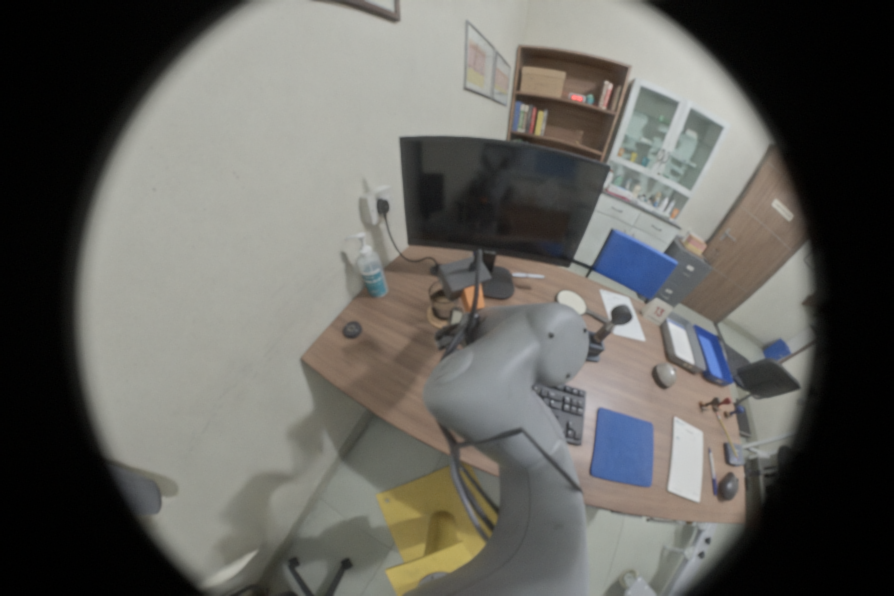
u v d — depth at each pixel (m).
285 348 0.432
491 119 1.020
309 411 0.574
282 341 0.418
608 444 0.331
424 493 0.786
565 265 0.529
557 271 0.705
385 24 0.219
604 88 0.797
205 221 0.187
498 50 0.658
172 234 0.145
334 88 0.256
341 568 0.468
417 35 0.299
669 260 0.673
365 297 0.610
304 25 0.122
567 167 0.345
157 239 0.126
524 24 0.708
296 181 0.308
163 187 0.109
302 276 0.420
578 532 0.066
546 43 0.802
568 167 0.344
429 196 0.464
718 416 0.298
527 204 0.432
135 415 0.108
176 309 0.178
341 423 0.788
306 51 0.162
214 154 0.154
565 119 1.246
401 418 0.394
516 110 1.249
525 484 0.126
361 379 0.445
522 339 0.140
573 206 0.405
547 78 0.927
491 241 0.527
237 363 0.311
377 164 0.479
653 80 0.612
